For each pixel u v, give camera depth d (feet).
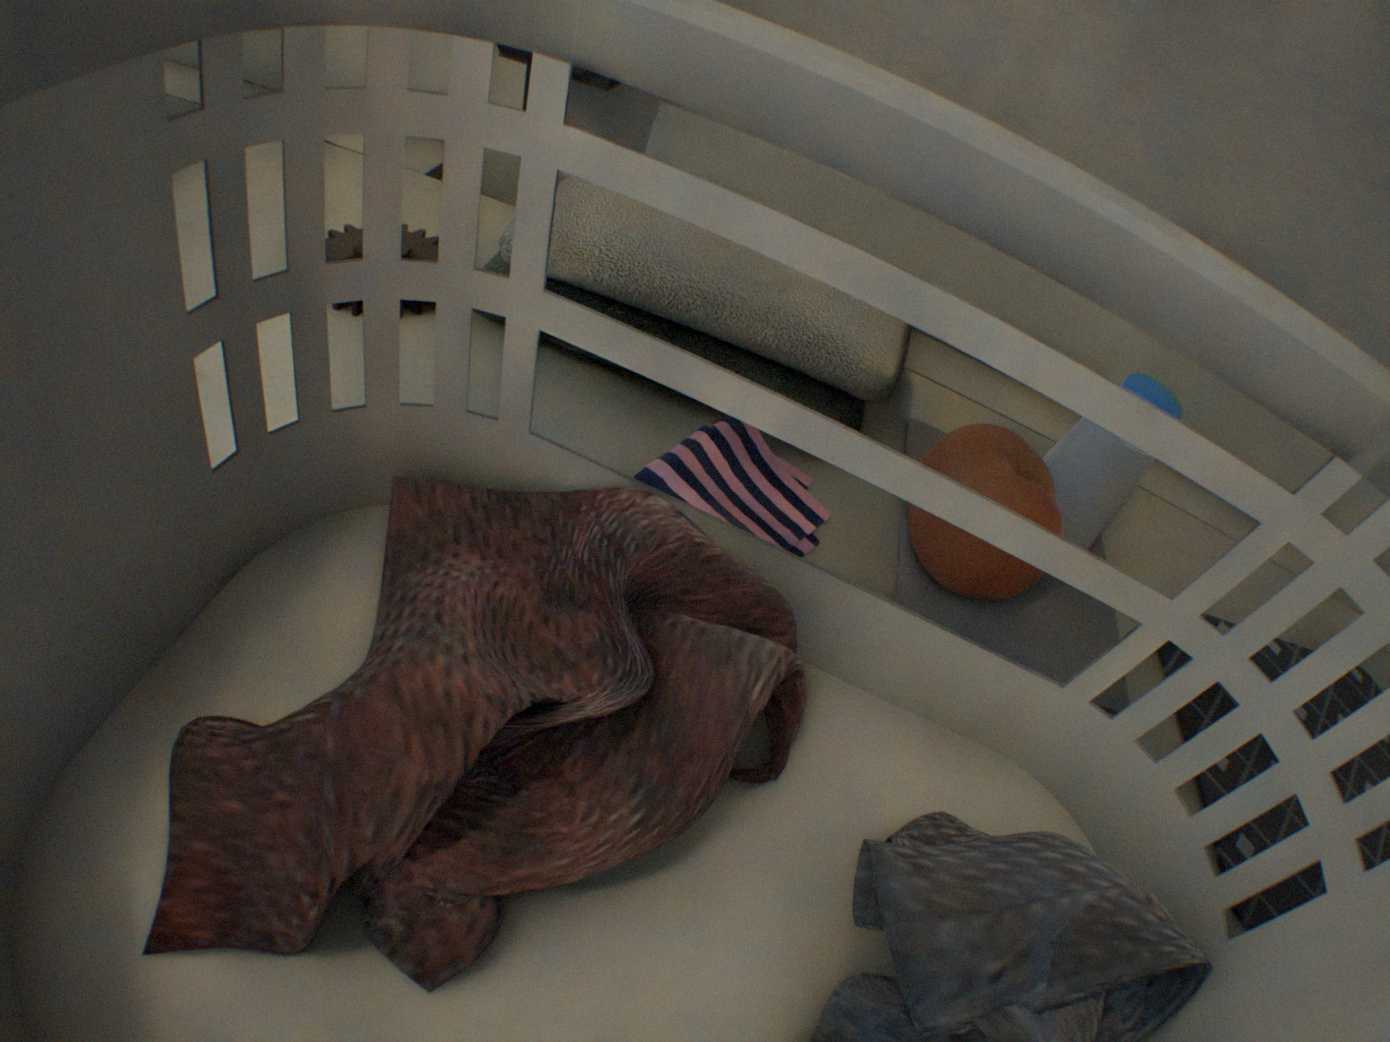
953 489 0.917
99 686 0.756
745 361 1.388
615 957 0.801
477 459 1.078
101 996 0.610
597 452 1.296
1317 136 1.321
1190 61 1.322
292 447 0.947
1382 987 0.617
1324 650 0.816
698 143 1.730
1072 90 1.449
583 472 1.053
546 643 0.998
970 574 1.190
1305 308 1.580
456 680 0.774
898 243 1.769
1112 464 1.339
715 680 0.890
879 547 1.352
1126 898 0.812
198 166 1.534
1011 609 1.337
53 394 0.595
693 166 1.774
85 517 0.677
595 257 1.260
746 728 0.852
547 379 1.378
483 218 1.679
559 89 0.771
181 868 0.700
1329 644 0.812
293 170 0.747
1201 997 0.817
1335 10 1.145
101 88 0.521
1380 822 0.720
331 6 0.665
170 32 0.558
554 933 0.799
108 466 0.688
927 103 0.688
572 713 0.863
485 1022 0.719
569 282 1.318
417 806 0.695
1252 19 1.220
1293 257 1.514
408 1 0.697
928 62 1.504
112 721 0.780
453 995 0.727
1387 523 0.741
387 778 0.699
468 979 0.742
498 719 0.761
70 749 0.732
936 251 1.755
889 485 0.939
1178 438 0.796
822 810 0.990
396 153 0.798
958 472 1.179
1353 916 0.693
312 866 0.675
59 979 0.603
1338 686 1.534
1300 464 1.801
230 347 0.799
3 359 0.533
